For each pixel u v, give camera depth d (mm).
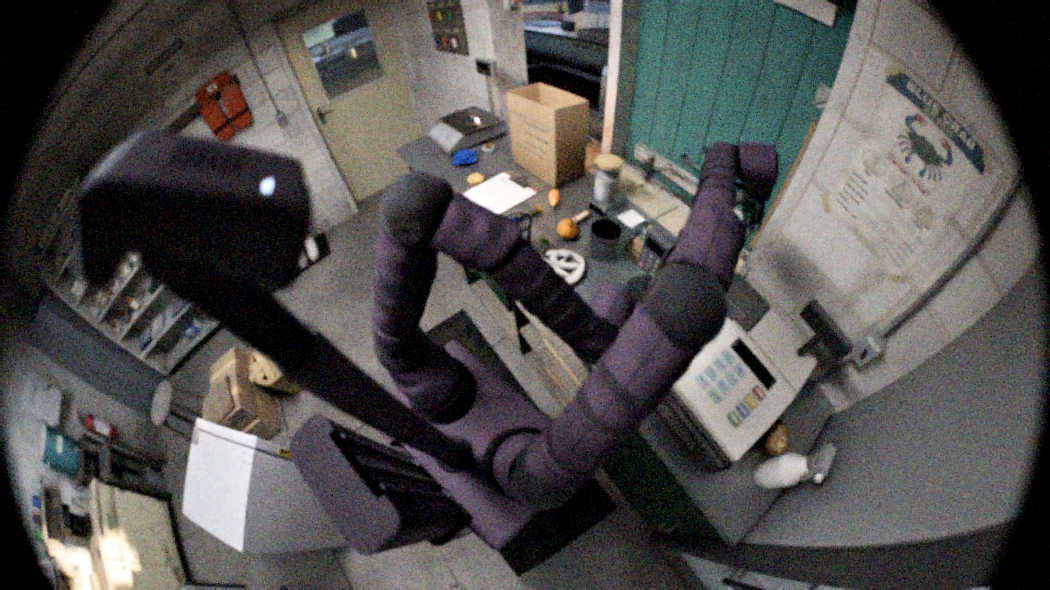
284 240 127
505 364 1910
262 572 1296
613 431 375
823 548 346
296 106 1662
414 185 336
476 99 1703
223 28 786
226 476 824
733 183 358
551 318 472
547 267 431
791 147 623
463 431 740
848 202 457
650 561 1324
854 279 534
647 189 1237
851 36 193
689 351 319
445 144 1446
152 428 1791
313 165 2137
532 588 1315
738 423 628
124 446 1159
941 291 285
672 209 1174
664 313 313
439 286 2226
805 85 454
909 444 291
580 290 1007
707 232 317
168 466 1613
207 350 2169
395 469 530
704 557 766
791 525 500
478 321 2066
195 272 122
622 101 1029
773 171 386
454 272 2275
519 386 1839
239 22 830
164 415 1160
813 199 549
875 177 355
